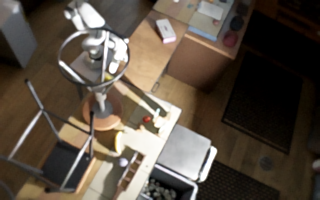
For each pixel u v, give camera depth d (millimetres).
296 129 3385
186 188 2304
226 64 2827
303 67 3785
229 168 2986
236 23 2952
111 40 1871
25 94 3107
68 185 1672
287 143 3248
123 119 2009
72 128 1915
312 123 3351
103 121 1942
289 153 3191
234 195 2842
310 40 3348
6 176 2594
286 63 3902
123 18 3950
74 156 1776
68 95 3186
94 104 1994
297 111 3531
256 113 3411
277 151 3184
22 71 3262
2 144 2757
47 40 3563
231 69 3735
